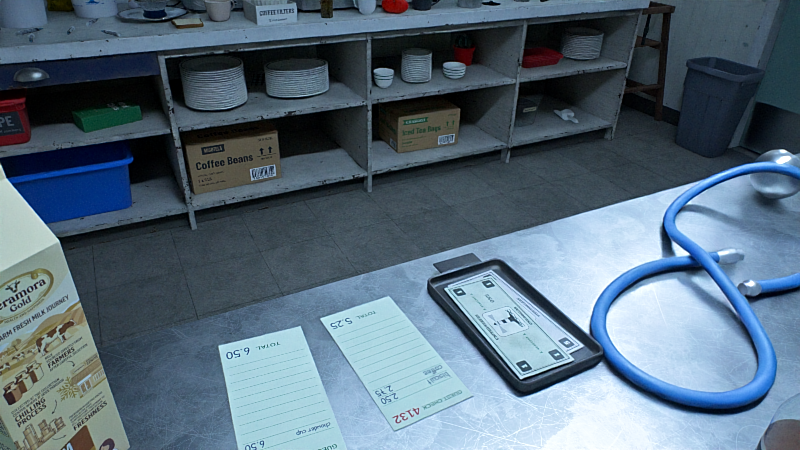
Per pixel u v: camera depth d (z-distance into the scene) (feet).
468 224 8.414
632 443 1.628
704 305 2.181
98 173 7.348
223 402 1.717
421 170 9.699
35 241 1.187
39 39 6.310
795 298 2.234
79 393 1.370
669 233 2.518
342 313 2.079
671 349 1.967
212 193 8.278
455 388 1.783
